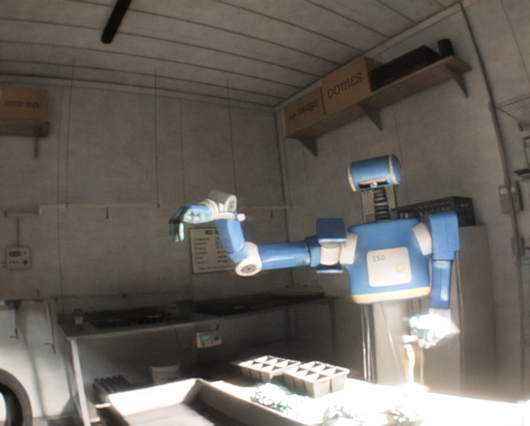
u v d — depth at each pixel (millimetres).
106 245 3184
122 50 2882
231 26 2773
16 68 2766
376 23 2830
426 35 2766
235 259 1331
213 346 3600
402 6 2581
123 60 3041
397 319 1501
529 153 2081
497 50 2271
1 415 2376
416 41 2854
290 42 3091
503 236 2321
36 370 2636
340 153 3649
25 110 2654
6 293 2616
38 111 2719
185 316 2836
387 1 2523
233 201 1144
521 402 1622
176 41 2887
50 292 2834
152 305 3333
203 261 3679
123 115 3445
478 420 647
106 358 3002
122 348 3101
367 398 912
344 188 3613
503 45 2226
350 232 1446
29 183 2862
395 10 2639
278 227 4275
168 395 991
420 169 2907
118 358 3062
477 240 2300
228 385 1159
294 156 4228
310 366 1140
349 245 1403
